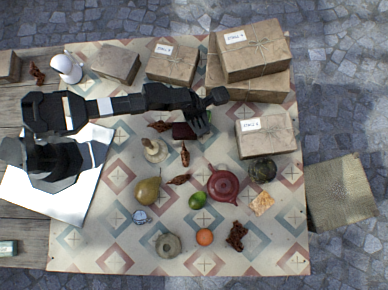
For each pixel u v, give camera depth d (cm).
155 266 82.0
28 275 159.8
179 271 81.2
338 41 177.3
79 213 86.2
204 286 151.6
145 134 91.2
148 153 84.4
